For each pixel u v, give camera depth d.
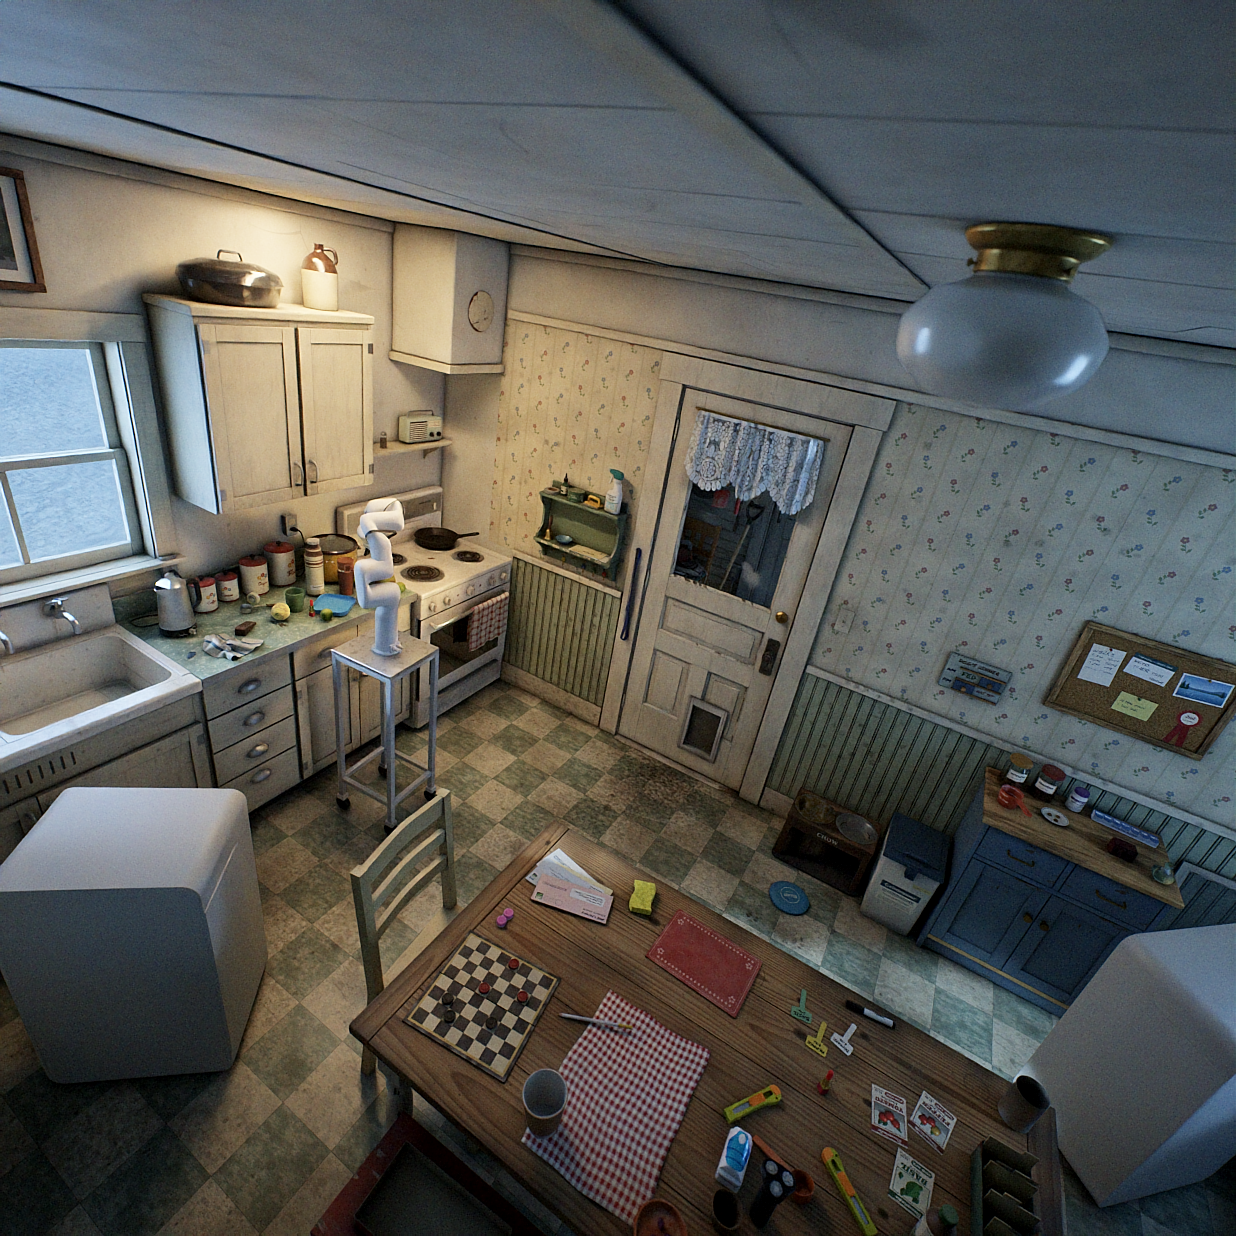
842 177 0.680
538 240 2.740
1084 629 2.577
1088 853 2.489
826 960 2.813
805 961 2.793
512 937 1.858
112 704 2.219
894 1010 2.651
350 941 2.555
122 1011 1.882
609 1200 1.349
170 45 0.615
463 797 3.352
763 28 0.360
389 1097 1.713
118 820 1.850
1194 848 2.622
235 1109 2.010
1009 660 2.754
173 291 2.448
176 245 2.404
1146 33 0.296
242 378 2.477
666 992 1.781
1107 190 0.561
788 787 3.509
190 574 2.893
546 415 3.543
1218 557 2.300
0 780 2.001
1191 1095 1.862
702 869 3.168
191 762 2.553
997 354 0.761
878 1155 1.505
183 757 2.515
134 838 1.805
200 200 2.420
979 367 0.777
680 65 0.425
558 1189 1.355
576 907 1.972
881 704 3.097
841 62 0.387
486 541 4.066
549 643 4.058
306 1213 1.823
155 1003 1.888
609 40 0.389
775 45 0.379
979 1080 1.697
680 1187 1.391
